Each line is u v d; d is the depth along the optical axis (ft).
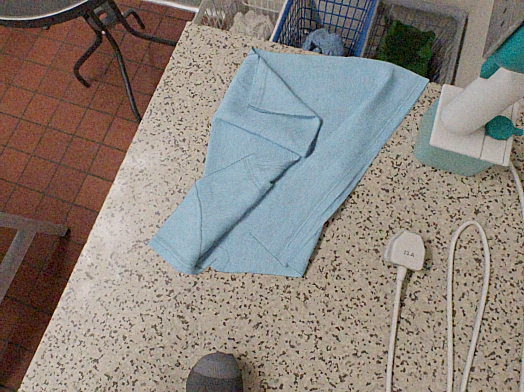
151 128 1.625
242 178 1.510
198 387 1.151
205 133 1.601
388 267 1.396
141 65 5.195
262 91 1.613
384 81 1.564
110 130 4.941
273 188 1.504
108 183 4.731
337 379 1.302
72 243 4.542
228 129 1.582
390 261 1.346
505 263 1.372
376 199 1.471
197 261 1.437
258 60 1.637
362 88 1.603
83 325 1.411
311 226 1.419
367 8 3.854
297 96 1.612
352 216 1.459
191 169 1.559
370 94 1.592
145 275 1.449
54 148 4.924
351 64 1.639
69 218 4.635
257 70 1.635
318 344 1.338
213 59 1.703
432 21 3.870
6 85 5.257
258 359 1.338
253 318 1.378
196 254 1.396
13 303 4.386
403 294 1.366
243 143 1.560
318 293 1.387
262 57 1.680
